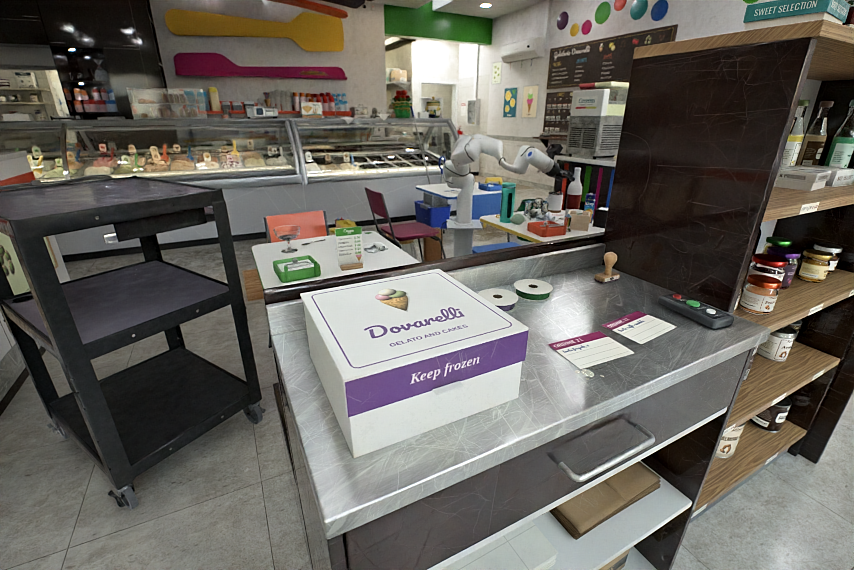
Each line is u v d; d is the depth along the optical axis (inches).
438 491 19.64
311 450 19.56
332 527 16.35
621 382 24.66
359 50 287.13
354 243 59.74
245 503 55.92
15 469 60.63
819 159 54.74
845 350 55.73
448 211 182.58
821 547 49.64
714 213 33.45
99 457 53.30
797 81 27.08
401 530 19.37
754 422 62.46
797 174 40.67
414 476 18.16
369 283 27.21
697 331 30.59
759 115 29.41
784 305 43.92
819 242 56.32
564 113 274.52
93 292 59.40
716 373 30.30
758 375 52.73
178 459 63.08
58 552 48.92
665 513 37.55
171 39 237.20
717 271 34.03
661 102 35.80
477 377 21.13
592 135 151.57
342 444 19.94
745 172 30.89
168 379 70.12
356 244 59.92
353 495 17.21
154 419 60.70
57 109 278.40
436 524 20.50
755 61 29.01
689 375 26.86
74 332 43.67
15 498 55.90
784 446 58.42
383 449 19.65
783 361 55.76
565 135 277.26
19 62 207.37
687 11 194.85
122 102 218.95
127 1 205.75
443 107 498.64
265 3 252.33
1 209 43.63
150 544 50.19
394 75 364.06
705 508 53.95
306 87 279.70
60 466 61.37
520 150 76.97
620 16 226.56
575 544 34.85
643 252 40.05
